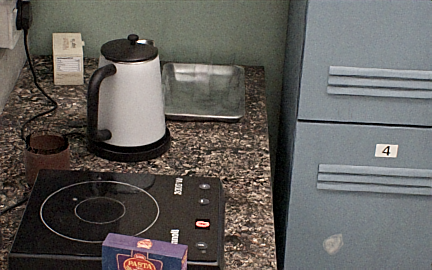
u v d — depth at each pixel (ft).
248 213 6.379
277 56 8.454
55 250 5.551
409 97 6.975
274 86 8.579
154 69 6.775
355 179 7.260
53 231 5.718
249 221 6.295
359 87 6.944
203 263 5.539
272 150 8.859
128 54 6.696
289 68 7.848
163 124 7.007
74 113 7.519
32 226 5.754
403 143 7.137
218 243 5.717
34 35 8.402
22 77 8.044
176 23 8.334
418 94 6.951
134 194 6.120
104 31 8.376
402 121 7.059
